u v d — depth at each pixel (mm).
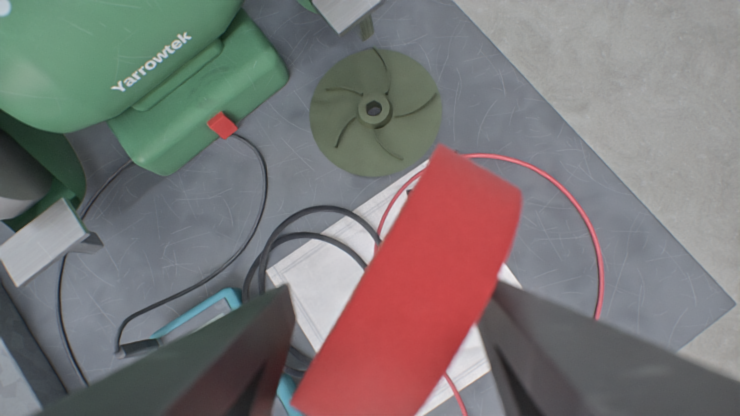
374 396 78
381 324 75
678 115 1207
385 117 403
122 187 438
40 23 268
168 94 383
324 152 413
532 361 66
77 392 63
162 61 318
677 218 1171
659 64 1231
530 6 1295
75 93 296
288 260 408
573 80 1251
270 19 445
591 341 63
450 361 74
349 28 328
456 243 78
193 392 64
